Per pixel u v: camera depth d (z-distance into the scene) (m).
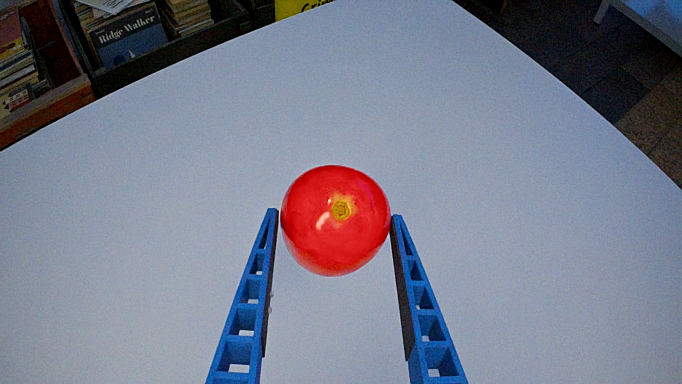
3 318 0.437
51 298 0.457
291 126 0.614
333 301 0.481
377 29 0.748
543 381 0.441
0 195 0.526
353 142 0.604
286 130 0.610
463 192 0.570
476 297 0.492
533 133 0.636
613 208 0.571
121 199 0.535
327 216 0.186
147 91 0.640
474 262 0.516
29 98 0.983
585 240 0.540
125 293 0.469
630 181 0.600
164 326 0.453
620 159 0.622
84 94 0.988
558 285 0.504
